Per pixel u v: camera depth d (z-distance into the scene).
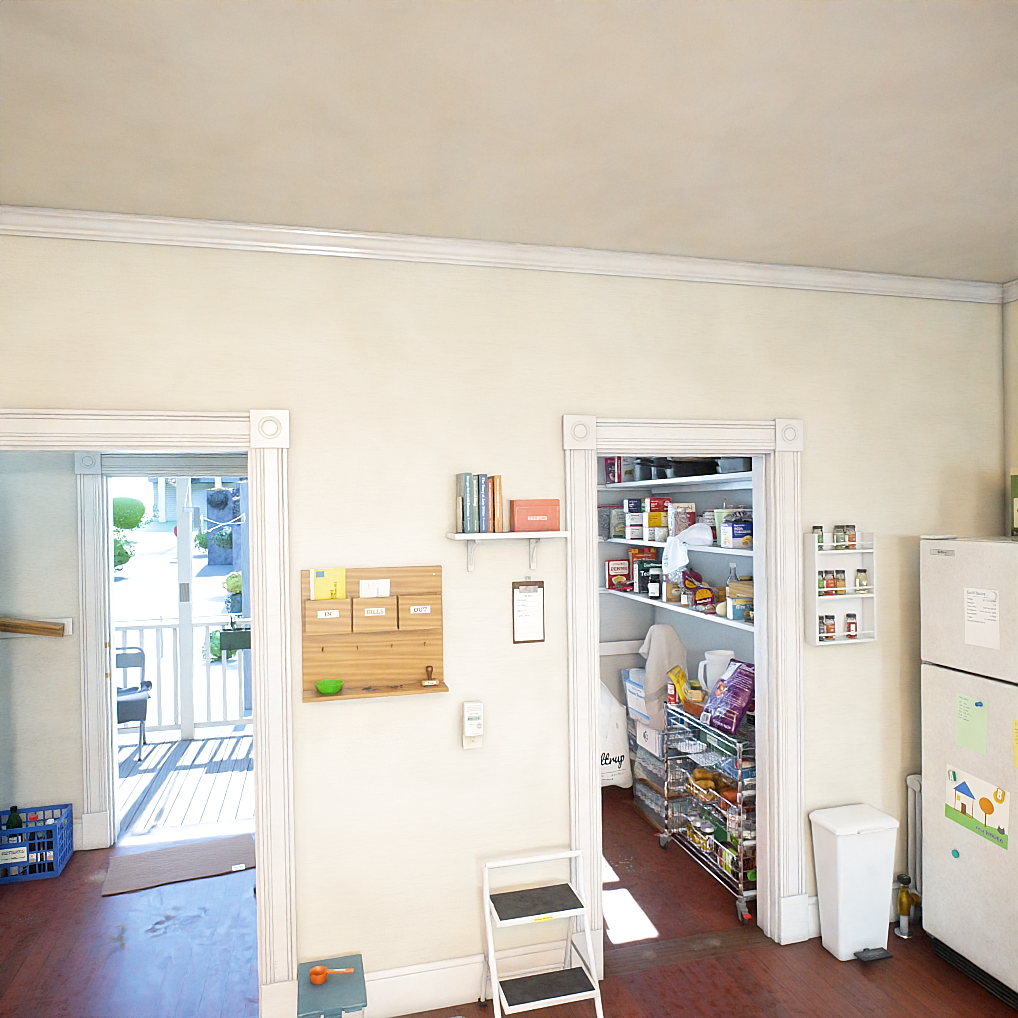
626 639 5.009
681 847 4.095
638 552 4.936
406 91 1.779
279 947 2.648
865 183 2.328
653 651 4.289
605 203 2.461
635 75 1.726
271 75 1.702
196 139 1.990
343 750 2.720
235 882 3.773
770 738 3.204
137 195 2.335
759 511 3.260
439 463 2.809
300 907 2.681
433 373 2.803
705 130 1.986
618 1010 2.770
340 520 2.716
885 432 3.323
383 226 2.633
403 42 1.590
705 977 2.956
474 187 2.323
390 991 2.749
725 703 3.542
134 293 2.539
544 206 2.479
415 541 2.786
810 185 2.339
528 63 1.673
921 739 3.375
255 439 2.615
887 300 3.325
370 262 2.743
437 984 2.794
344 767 2.721
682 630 4.680
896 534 3.338
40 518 4.113
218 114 1.866
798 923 3.181
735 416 3.129
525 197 2.404
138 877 3.824
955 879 2.892
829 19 1.530
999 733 2.698
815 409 3.229
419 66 1.678
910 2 1.478
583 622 2.941
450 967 2.809
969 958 2.831
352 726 2.728
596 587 2.970
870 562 3.233
